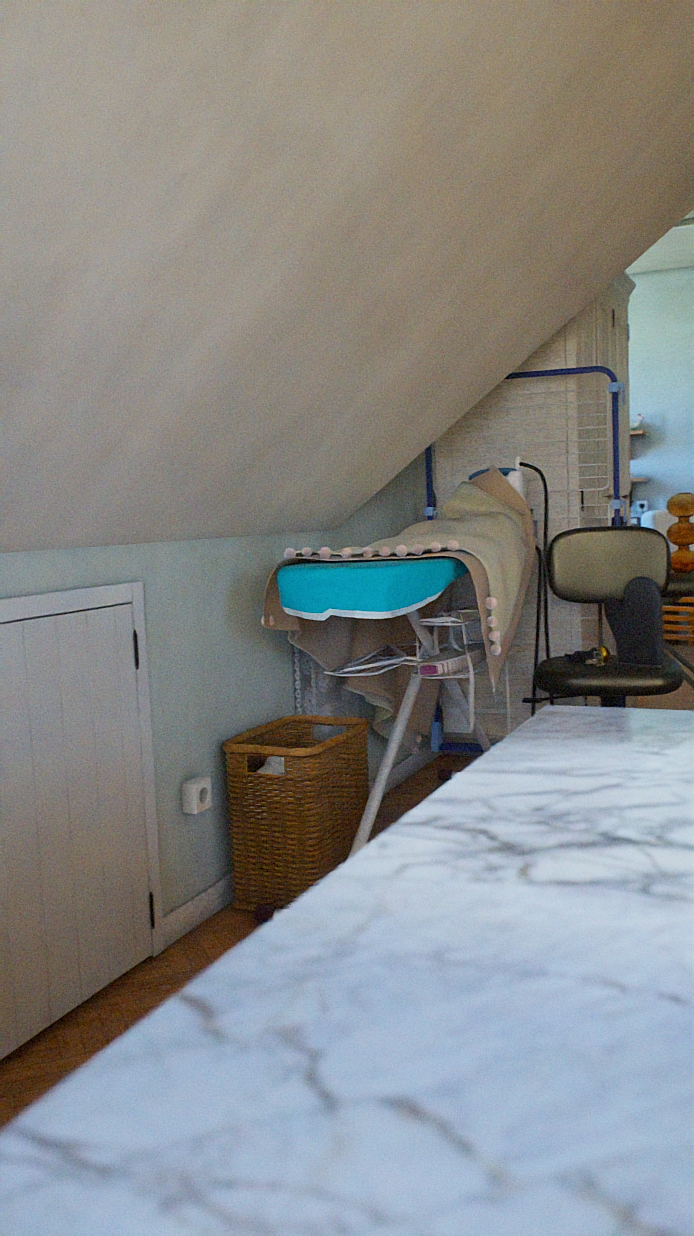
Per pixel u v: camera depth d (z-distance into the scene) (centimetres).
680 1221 33.5
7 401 156.3
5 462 167.6
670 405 710.0
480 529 300.3
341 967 53.4
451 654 275.9
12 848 189.1
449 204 213.3
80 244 142.3
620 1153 37.2
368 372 247.8
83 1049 191.1
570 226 272.9
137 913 224.5
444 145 193.9
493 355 306.0
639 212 305.4
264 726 274.0
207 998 50.5
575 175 249.9
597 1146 37.6
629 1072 42.4
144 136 135.8
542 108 211.5
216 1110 40.9
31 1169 37.6
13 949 189.4
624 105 240.1
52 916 199.2
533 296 292.8
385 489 358.9
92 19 116.4
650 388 714.0
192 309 173.8
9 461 168.2
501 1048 44.7
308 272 192.4
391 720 343.9
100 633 212.4
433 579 242.0
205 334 182.6
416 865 68.4
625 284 467.2
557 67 203.2
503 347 307.2
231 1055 45.0
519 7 177.6
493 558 275.0
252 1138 38.9
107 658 214.6
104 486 196.7
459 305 257.9
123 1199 35.7
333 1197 35.4
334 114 162.1
